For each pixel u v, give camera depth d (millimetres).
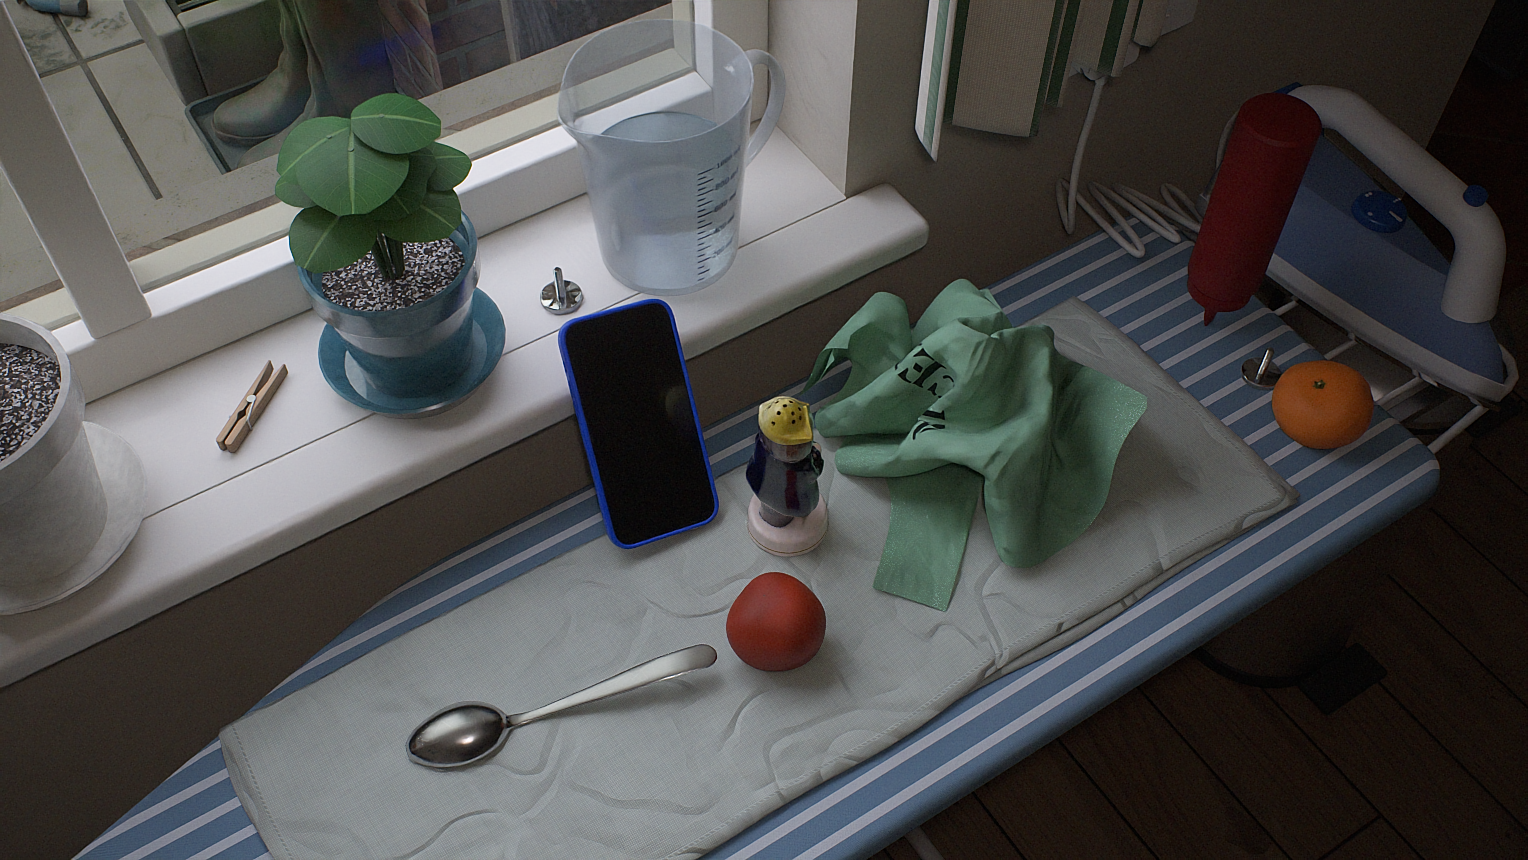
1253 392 1126
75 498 876
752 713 957
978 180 1209
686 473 1031
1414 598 2019
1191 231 1236
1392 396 1147
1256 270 1081
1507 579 2038
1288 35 1325
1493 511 2107
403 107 861
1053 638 994
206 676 1092
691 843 903
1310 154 1002
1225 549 1040
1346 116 1127
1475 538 2079
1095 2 937
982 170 1203
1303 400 1068
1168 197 1290
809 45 1067
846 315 1238
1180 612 1008
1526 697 1929
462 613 1002
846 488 1066
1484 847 1806
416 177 876
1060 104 948
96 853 900
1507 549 2068
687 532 1042
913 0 1014
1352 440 1072
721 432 1099
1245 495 1063
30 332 864
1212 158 1403
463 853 899
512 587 1014
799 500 989
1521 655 1967
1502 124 2609
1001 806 1833
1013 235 1299
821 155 1126
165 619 1024
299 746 940
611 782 928
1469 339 1114
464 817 913
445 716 938
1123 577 1021
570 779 929
